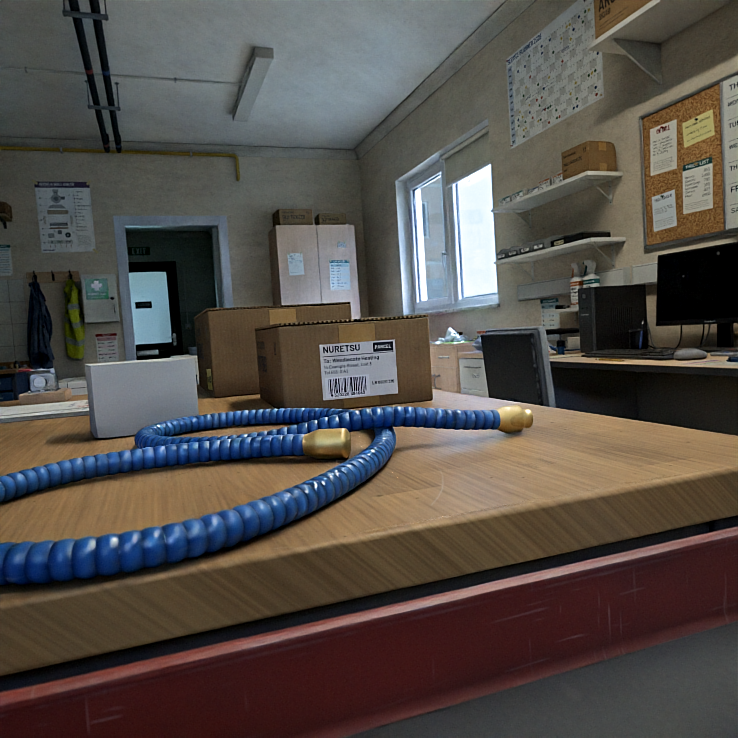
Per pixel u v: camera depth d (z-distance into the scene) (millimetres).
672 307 2459
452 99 4501
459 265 4892
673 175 2688
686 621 220
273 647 170
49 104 4711
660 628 216
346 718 178
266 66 4145
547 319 3635
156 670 160
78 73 4184
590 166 2929
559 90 3367
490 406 707
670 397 2724
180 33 3767
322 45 4046
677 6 2387
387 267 5977
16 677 271
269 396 872
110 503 379
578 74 3215
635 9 2467
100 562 248
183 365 684
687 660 199
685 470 367
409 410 490
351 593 285
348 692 178
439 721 176
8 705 148
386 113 5394
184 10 3510
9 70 4105
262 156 6153
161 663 161
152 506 365
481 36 4001
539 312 3710
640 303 2765
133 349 5805
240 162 6091
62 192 5569
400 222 5650
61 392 1166
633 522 340
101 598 249
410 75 4619
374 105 5183
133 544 253
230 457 475
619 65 2946
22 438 700
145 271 8961
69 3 3077
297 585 277
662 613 216
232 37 3859
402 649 183
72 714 153
